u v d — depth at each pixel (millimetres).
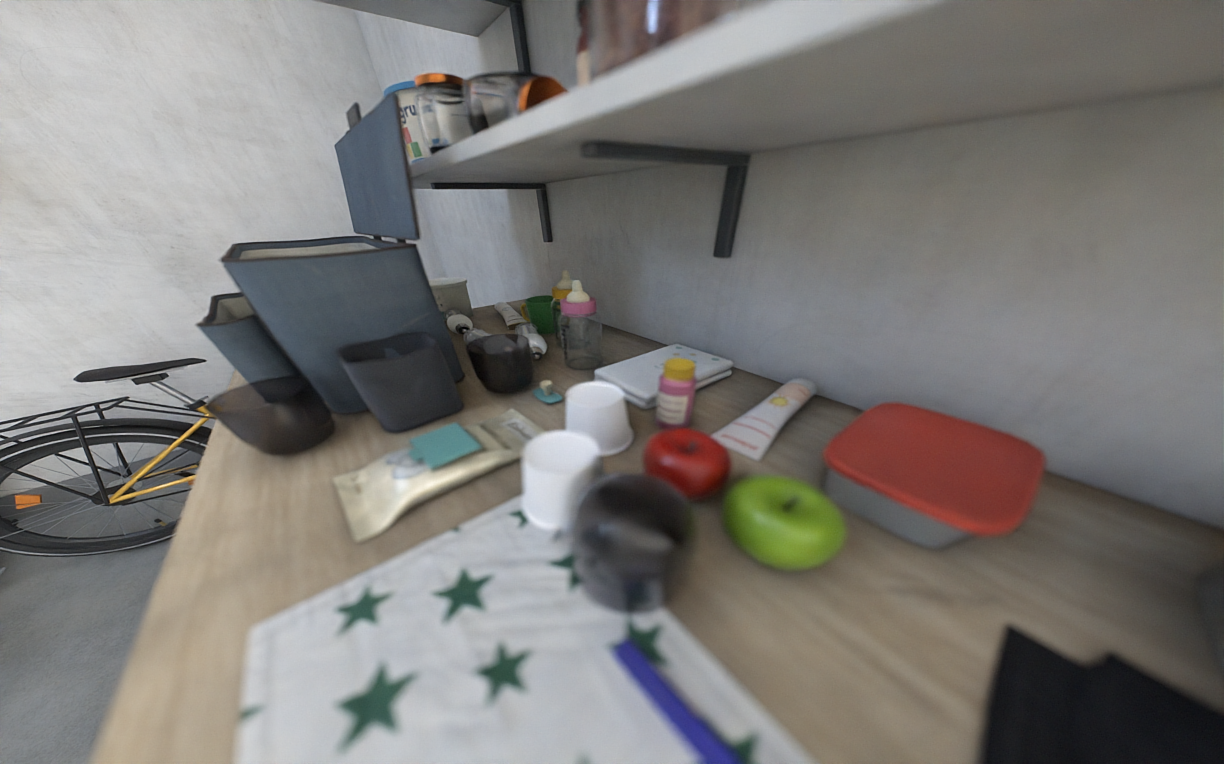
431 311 433
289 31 994
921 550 245
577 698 177
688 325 574
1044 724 161
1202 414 242
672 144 308
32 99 828
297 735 167
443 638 204
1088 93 195
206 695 184
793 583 227
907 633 199
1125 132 219
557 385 495
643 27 210
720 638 200
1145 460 270
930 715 167
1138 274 237
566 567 241
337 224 1265
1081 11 105
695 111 202
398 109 325
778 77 152
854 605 213
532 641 201
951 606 211
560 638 202
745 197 414
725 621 208
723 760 148
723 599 219
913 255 321
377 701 178
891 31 114
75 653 788
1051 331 278
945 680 179
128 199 977
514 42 570
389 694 180
